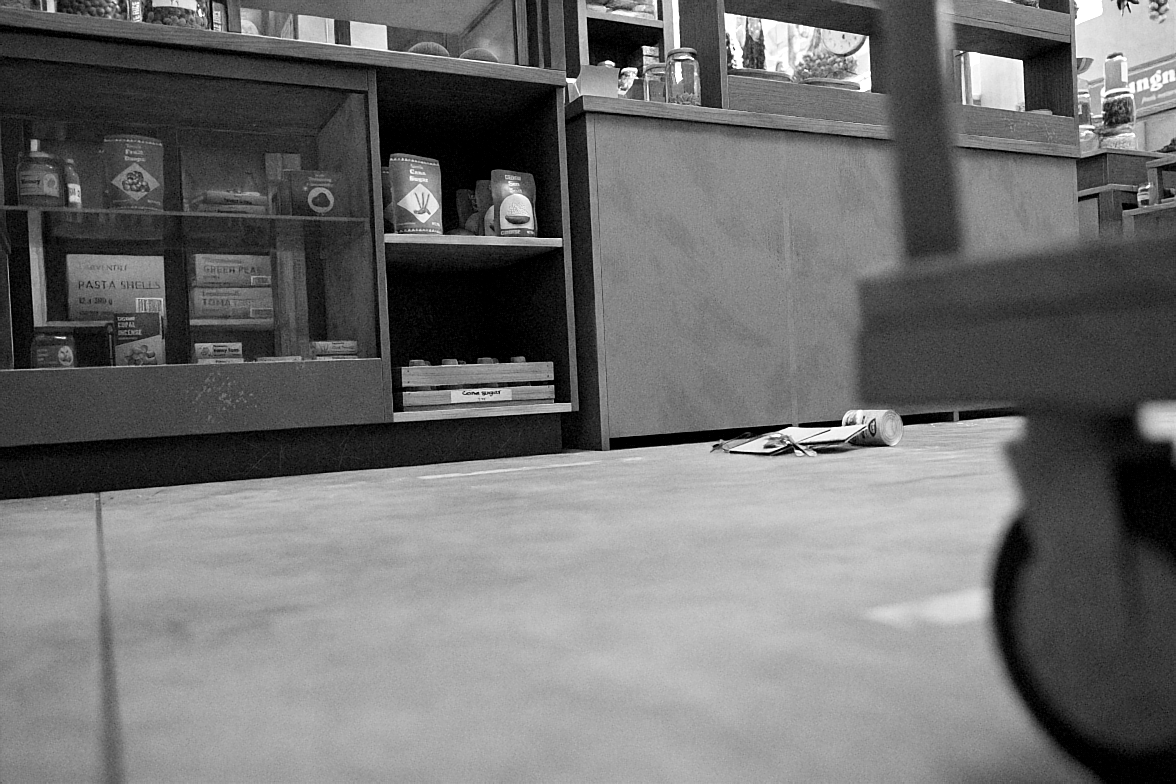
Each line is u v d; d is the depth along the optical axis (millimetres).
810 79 2661
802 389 2594
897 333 387
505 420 2255
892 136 409
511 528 1117
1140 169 4154
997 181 2944
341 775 414
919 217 397
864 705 469
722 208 2482
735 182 2501
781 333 2564
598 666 556
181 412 1901
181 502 1592
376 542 1061
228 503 1540
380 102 2329
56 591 865
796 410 2584
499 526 1138
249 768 427
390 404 2091
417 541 1054
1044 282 326
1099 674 349
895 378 389
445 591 784
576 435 2435
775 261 2557
